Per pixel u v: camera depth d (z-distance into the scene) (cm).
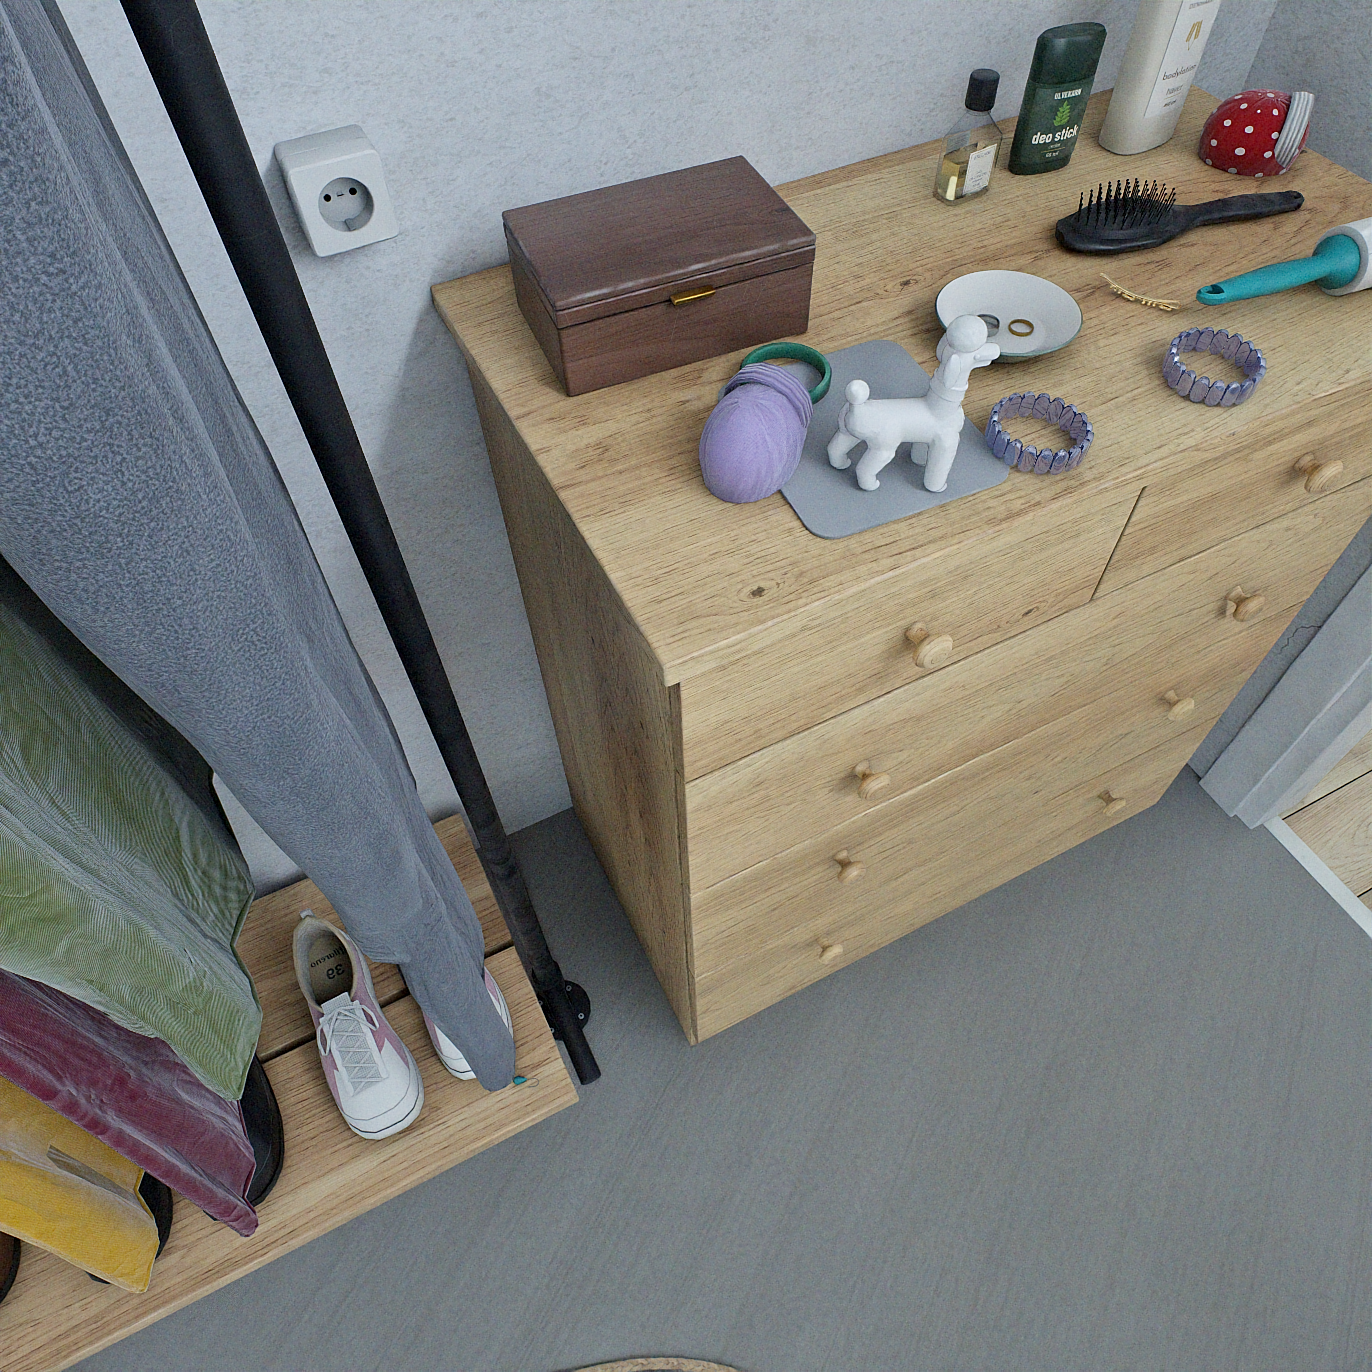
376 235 73.8
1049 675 91.5
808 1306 117.9
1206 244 83.7
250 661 34.2
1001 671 85.8
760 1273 120.0
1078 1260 120.1
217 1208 72.0
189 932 55.9
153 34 38.2
